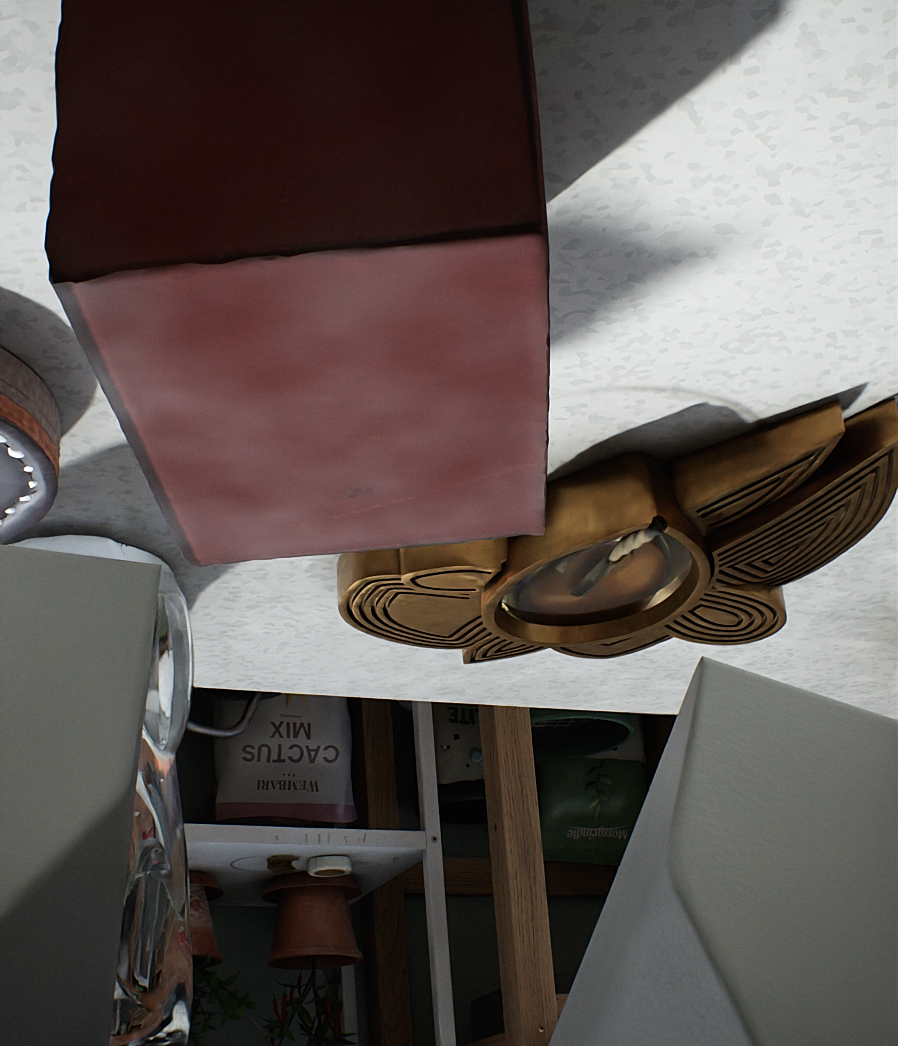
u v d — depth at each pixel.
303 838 2.125
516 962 2.007
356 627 0.369
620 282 0.261
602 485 0.317
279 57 0.166
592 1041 0.083
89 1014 0.078
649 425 0.308
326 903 2.260
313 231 0.158
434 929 2.141
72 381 0.276
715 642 0.370
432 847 2.188
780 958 0.070
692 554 0.323
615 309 0.269
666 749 0.103
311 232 0.157
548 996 2.004
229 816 2.381
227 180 0.160
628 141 0.227
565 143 0.227
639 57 0.210
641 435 0.312
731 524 0.325
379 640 0.403
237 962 2.447
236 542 0.218
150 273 0.157
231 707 2.407
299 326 0.168
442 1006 2.101
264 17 0.169
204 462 0.195
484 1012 2.250
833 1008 0.067
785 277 0.263
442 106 0.162
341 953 2.223
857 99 0.221
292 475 0.200
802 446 0.305
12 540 0.334
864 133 0.229
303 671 0.420
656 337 0.278
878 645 0.437
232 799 2.380
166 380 0.176
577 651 0.382
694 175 0.236
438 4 0.168
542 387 0.184
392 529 0.218
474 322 0.171
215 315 0.165
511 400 0.188
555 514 0.321
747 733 0.089
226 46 0.167
